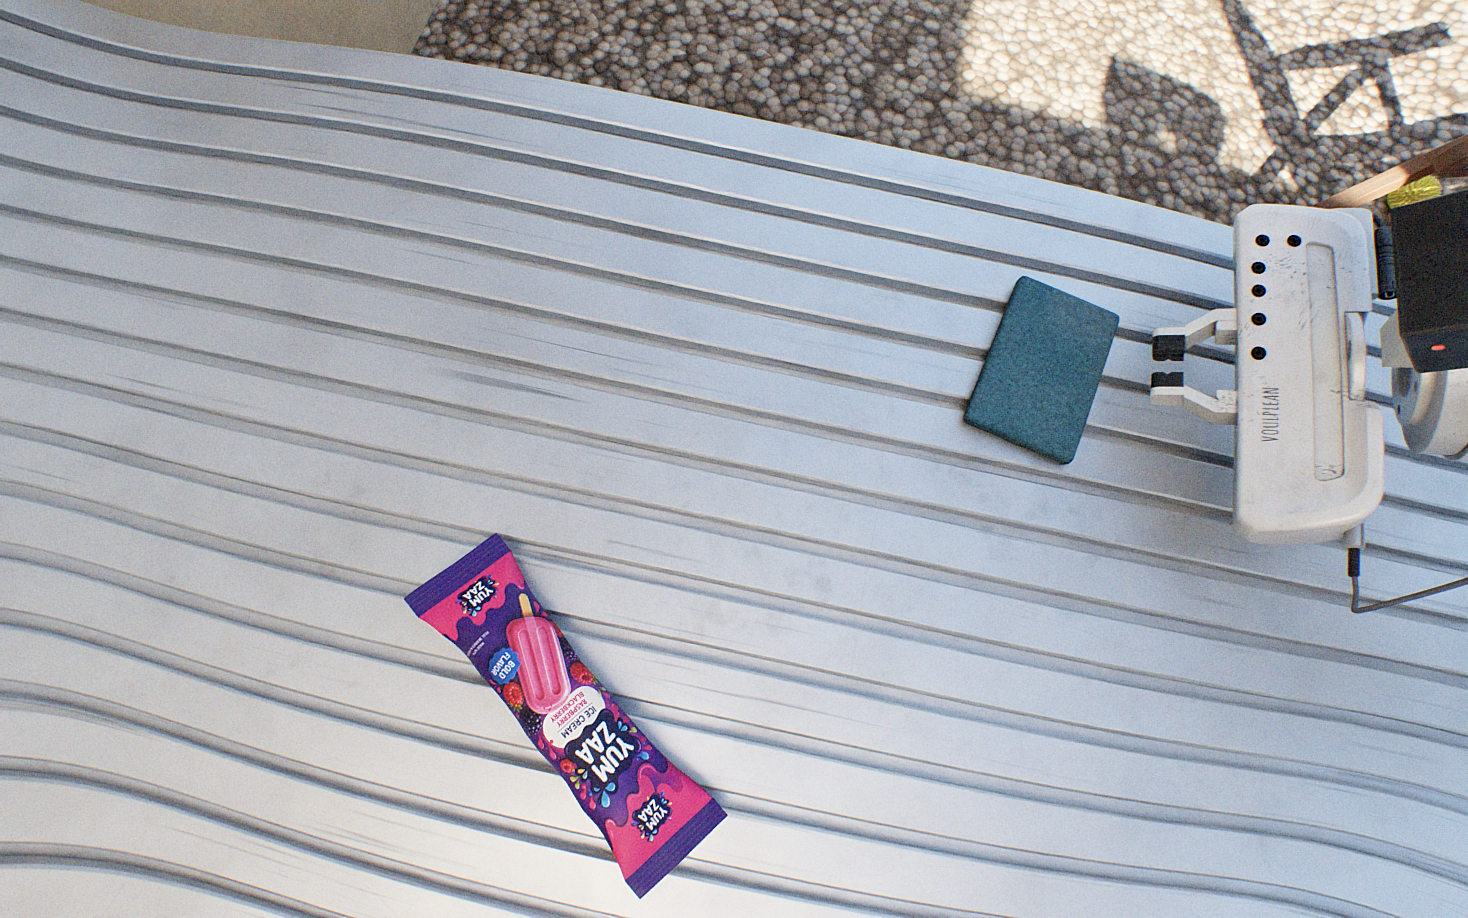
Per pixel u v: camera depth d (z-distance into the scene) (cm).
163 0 88.4
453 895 41.5
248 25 102.6
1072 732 46.5
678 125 55.5
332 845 42.9
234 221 51.9
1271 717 46.0
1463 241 31.7
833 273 53.8
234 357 49.4
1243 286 45.1
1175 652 46.9
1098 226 54.9
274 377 50.3
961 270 53.3
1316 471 40.8
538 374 51.1
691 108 55.9
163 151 53.5
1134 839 43.8
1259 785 44.8
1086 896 42.8
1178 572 48.2
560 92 55.8
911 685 45.7
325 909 40.9
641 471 48.4
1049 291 51.8
